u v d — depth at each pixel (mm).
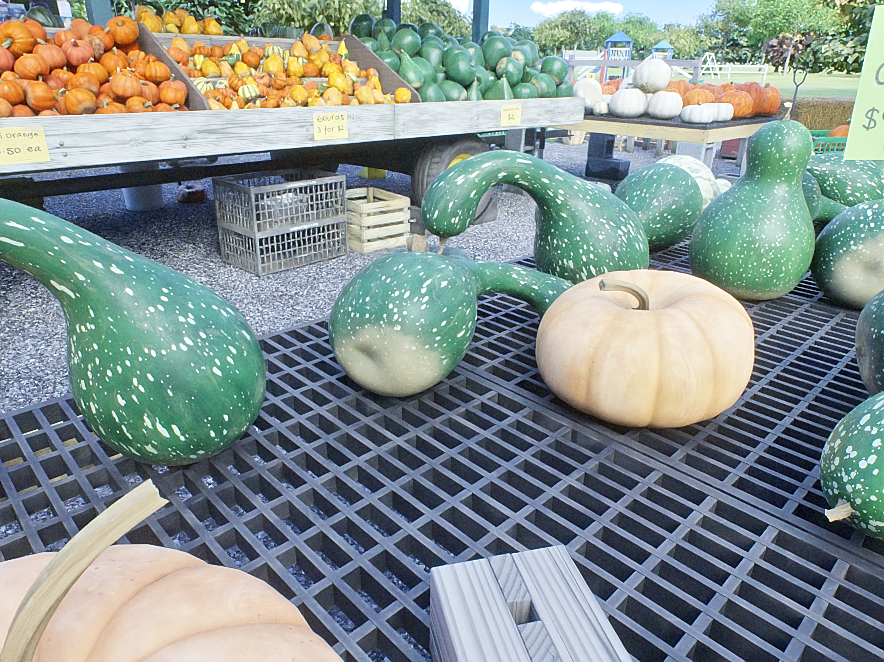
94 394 498
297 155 5424
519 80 4092
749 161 978
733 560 490
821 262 970
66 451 594
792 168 941
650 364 579
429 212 825
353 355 655
